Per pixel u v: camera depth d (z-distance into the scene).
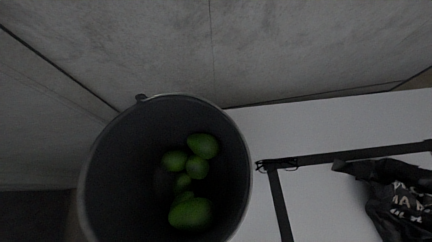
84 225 0.241
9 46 0.323
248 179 0.261
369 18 0.445
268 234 0.457
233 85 0.639
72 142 0.684
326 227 0.460
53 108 0.446
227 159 0.487
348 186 0.499
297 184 0.504
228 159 0.472
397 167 0.481
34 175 0.867
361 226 0.459
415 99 0.606
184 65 0.495
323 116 0.588
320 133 0.564
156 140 0.451
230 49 0.466
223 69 0.542
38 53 0.380
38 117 0.474
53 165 0.951
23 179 0.816
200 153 0.419
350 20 0.441
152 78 0.526
